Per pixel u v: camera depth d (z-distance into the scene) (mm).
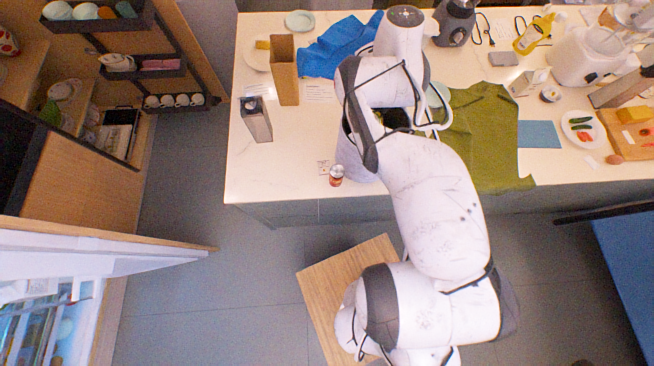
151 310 1607
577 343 1610
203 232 1782
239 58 1165
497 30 1271
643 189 1293
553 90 1113
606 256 1573
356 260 986
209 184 1904
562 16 1269
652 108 1106
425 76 455
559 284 1729
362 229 1821
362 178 915
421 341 309
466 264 271
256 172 975
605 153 1047
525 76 1057
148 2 1186
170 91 1854
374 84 451
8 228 548
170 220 1804
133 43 1451
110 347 1503
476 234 277
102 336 1453
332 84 1129
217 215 1826
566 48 1107
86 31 1171
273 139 1026
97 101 1907
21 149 1059
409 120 769
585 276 1752
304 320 1612
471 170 978
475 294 307
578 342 1612
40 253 643
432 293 310
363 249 1001
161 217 1810
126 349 1532
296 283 1685
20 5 1213
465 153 1013
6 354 1077
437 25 1113
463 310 302
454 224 279
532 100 1130
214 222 1808
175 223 1798
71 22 1125
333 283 955
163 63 1480
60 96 1595
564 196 1329
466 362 1558
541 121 1090
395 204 344
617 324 1654
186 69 1515
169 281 1668
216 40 1654
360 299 333
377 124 387
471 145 1017
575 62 1075
